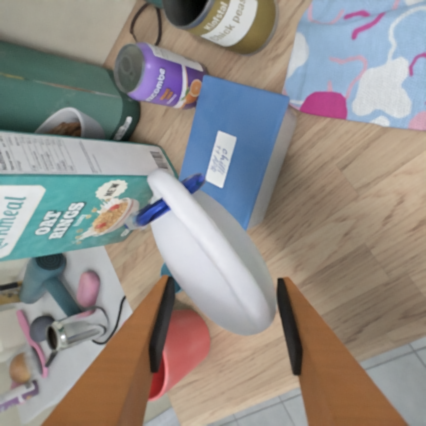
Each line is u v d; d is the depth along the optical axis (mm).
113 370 76
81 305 942
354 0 365
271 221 447
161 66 420
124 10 587
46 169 403
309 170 410
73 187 436
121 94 562
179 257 92
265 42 431
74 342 796
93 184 450
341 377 74
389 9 345
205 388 541
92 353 922
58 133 523
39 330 1000
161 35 549
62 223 493
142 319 94
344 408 67
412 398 1216
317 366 77
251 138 391
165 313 101
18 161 387
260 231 458
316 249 411
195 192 98
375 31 341
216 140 423
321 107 394
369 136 366
